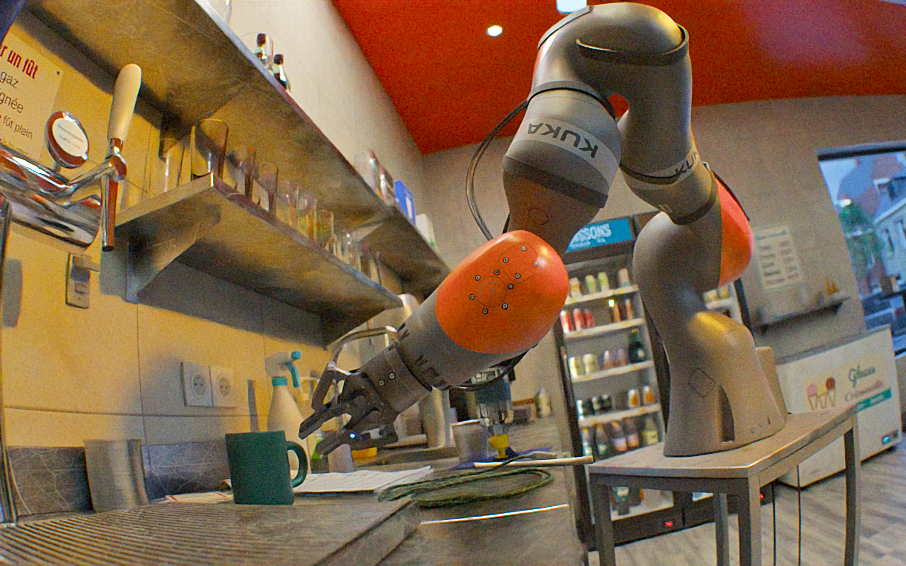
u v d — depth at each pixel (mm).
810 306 2994
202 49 728
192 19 651
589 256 2929
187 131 858
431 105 3295
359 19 2357
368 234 1934
